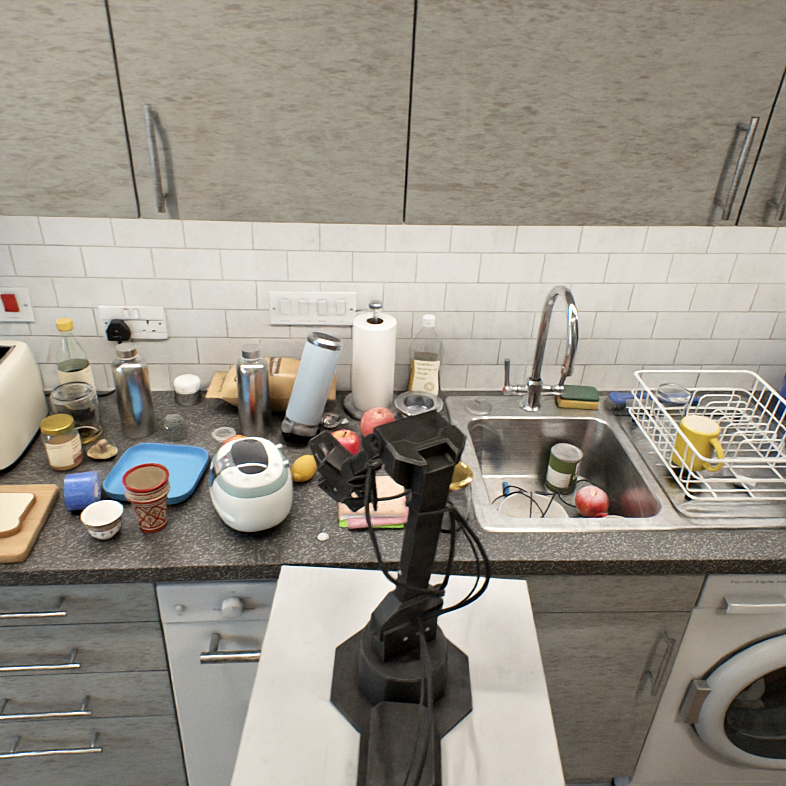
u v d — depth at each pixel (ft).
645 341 5.770
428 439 2.664
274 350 5.632
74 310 5.373
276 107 3.709
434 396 5.420
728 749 5.283
